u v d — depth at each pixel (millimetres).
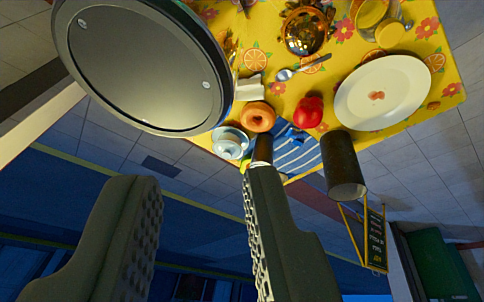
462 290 2521
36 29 866
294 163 761
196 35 161
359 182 486
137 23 156
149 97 210
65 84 854
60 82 844
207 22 170
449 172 1970
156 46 169
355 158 543
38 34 864
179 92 202
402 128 595
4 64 744
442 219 2840
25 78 709
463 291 2510
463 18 984
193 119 229
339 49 431
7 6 829
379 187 2264
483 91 1280
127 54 176
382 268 2139
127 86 201
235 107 570
